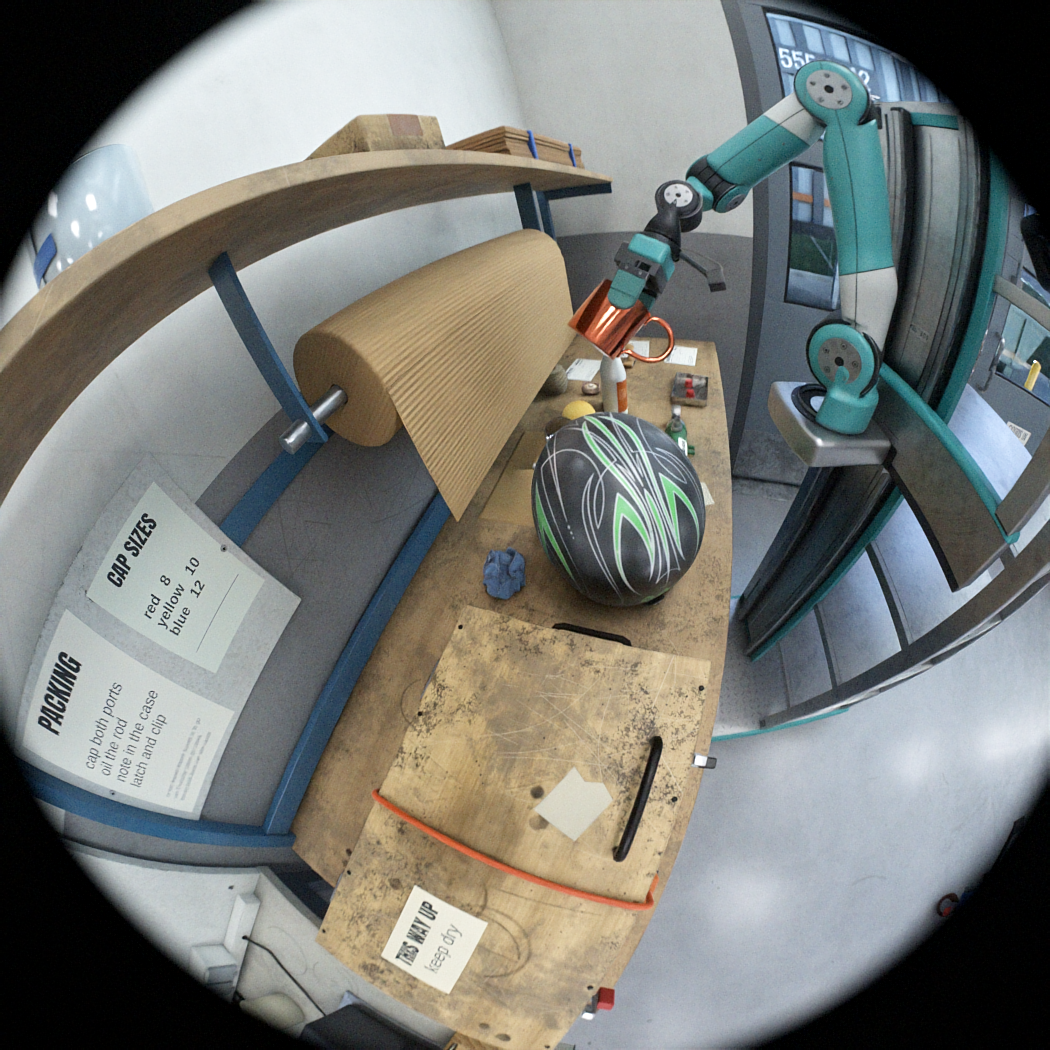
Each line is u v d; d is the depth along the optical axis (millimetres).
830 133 118
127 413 175
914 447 278
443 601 613
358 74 207
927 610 328
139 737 151
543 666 328
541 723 290
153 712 181
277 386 239
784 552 775
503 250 442
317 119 218
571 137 716
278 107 153
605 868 184
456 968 112
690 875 655
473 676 333
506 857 203
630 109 575
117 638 158
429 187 295
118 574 169
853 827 530
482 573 639
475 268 383
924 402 254
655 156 695
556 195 854
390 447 590
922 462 265
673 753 245
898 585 380
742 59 270
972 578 173
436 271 346
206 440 279
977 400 277
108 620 151
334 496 488
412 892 177
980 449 219
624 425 425
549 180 535
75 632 107
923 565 378
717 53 287
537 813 231
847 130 99
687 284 1031
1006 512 122
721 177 276
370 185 185
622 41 351
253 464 349
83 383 94
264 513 356
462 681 331
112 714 126
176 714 211
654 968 392
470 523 728
